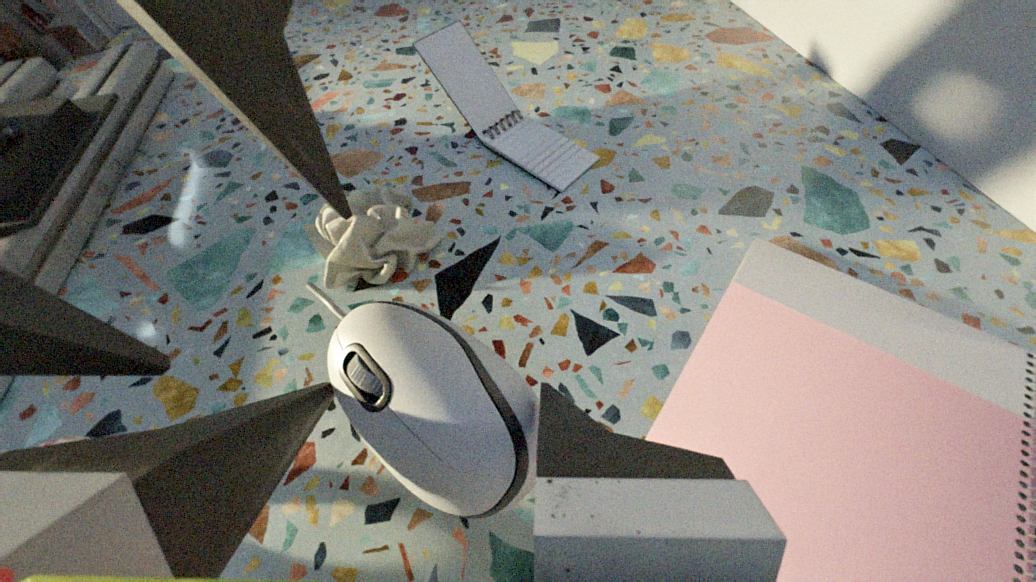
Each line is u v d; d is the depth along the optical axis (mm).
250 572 189
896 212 297
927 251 276
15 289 72
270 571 189
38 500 60
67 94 442
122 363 80
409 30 509
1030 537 176
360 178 348
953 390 214
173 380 247
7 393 247
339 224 262
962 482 189
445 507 108
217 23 64
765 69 418
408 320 125
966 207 297
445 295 274
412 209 323
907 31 328
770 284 259
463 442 104
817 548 178
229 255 304
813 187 316
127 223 329
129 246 314
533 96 409
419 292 276
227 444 86
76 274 300
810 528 182
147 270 299
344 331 127
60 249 297
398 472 110
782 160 336
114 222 331
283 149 82
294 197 338
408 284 281
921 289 259
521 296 270
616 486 61
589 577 55
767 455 201
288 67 75
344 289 281
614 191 324
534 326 257
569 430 84
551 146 349
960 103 304
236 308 276
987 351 225
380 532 196
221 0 63
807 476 194
